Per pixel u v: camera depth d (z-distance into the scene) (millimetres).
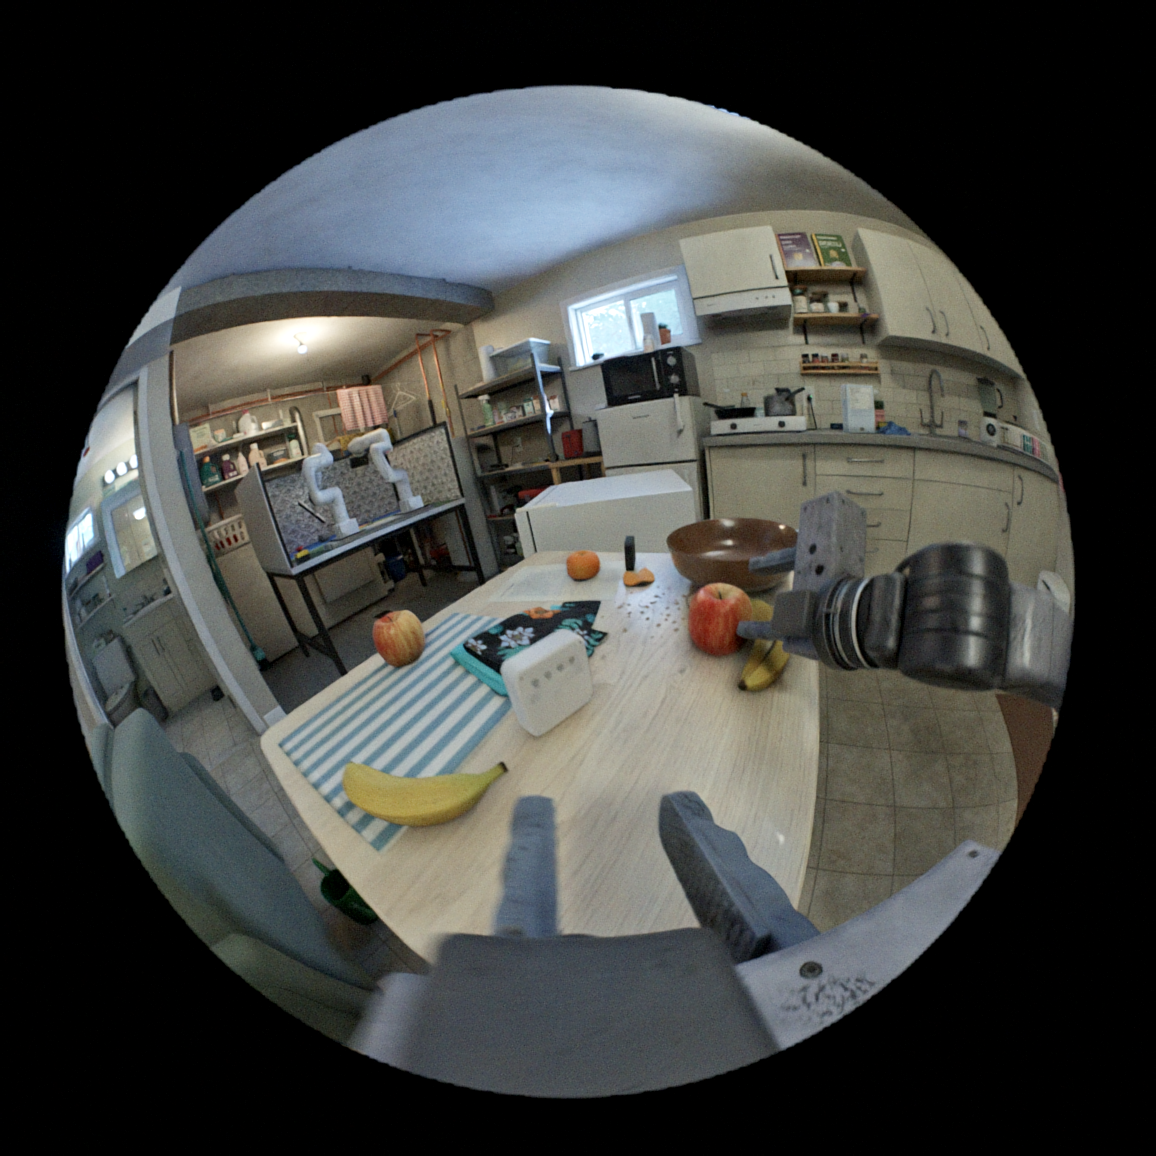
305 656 2236
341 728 366
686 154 728
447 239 1309
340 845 223
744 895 60
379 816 227
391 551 3914
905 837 561
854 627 181
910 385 1216
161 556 1051
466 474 2717
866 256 846
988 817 407
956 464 922
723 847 79
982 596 102
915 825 573
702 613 364
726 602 353
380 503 2729
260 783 1137
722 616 350
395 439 3517
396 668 477
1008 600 102
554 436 2567
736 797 223
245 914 242
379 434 1940
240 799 1037
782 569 309
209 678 2008
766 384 1684
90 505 1005
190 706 1779
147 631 1505
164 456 933
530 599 616
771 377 1650
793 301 1262
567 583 651
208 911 166
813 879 592
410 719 370
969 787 550
